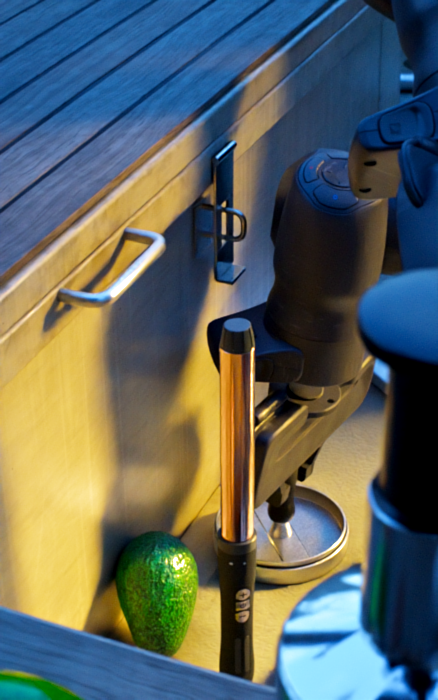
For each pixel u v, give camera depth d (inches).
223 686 24.03
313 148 58.98
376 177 31.82
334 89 60.00
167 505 51.87
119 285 39.23
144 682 24.12
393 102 68.92
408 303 15.09
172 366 49.61
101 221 40.55
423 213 28.42
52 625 25.39
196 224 48.79
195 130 45.45
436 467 15.25
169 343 48.94
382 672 16.66
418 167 28.72
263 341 46.87
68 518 44.24
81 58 49.93
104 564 47.59
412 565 15.85
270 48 50.76
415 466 15.37
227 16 53.80
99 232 40.57
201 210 48.94
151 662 24.54
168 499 51.84
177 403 50.75
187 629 47.75
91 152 42.89
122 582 47.49
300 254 44.71
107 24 53.08
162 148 43.86
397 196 29.16
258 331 47.30
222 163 47.62
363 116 64.70
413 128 30.78
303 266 44.83
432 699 16.36
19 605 42.23
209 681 24.14
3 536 40.42
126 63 49.60
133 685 24.05
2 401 38.80
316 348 46.27
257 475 46.95
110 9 54.63
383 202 44.36
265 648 48.53
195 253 49.30
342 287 44.97
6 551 40.77
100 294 38.74
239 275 49.80
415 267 28.23
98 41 51.44
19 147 43.32
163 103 46.19
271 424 47.08
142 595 46.96
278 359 46.59
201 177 46.67
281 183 47.97
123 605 47.53
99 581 47.48
